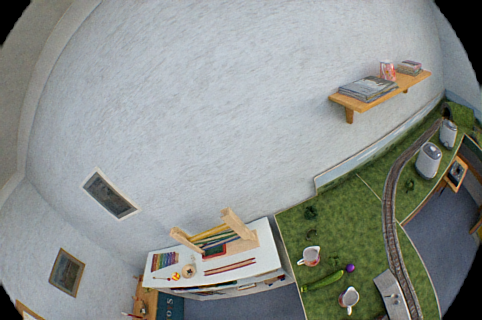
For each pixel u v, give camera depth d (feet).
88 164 1.995
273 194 2.751
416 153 1.815
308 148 2.249
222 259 2.715
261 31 1.299
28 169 1.714
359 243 1.702
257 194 2.705
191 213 2.851
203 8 1.090
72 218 2.866
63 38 0.709
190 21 1.168
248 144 2.123
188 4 1.035
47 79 0.968
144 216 2.832
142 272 4.907
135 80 1.458
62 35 0.657
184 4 1.027
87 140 1.758
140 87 1.519
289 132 2.068
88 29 0.861
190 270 2.732
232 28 1.267
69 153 1.805
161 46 1.289
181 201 2.640
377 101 1.180
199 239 2.515
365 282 1.219
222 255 2.740
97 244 3.719
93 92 1.398
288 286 3.688
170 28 1.181
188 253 3.175
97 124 1.661
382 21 0.920
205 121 1.878
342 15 1.063
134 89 1.518
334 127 2.067
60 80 1.107
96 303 2.300
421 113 1.802
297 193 2.817
